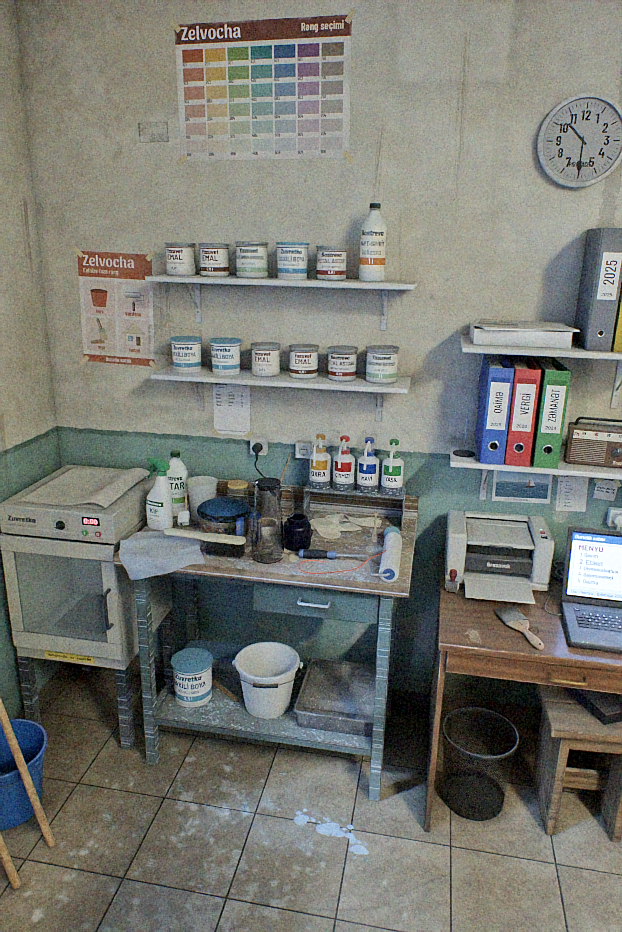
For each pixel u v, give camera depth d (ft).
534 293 7.741
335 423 8.646
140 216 8.311
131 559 7.489
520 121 7.249
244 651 8.546
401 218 7.763
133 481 8.660
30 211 8.426
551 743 7.603
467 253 7.745
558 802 7.482
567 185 7.250
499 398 7.225
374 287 7.350
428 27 7.146
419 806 7.993
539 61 7.053
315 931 6.521
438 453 8.514
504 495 8.515
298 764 8.596
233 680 9.015
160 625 10.094
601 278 6.764
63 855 7.267
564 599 7.466
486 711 8.190
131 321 8.739
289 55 7.469
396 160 7.589
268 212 8.015
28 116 8.197
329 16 7.283
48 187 8.414
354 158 7.664
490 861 7.298
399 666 9.546
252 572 7.275
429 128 7.431
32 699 8.842
